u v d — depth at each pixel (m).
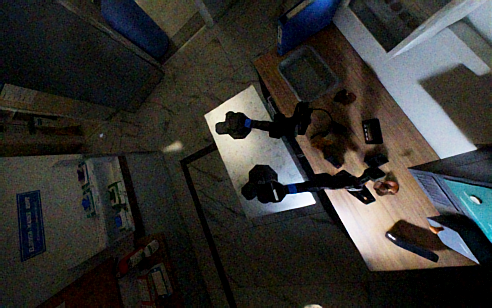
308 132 0.970
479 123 0.531
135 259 1.409
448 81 0.555
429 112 0.668
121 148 3.260
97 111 3.084
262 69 1.119
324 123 0.933
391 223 0.784
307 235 1.645
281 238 1.761
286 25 0.800
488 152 0.505
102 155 1.777
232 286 2.011
